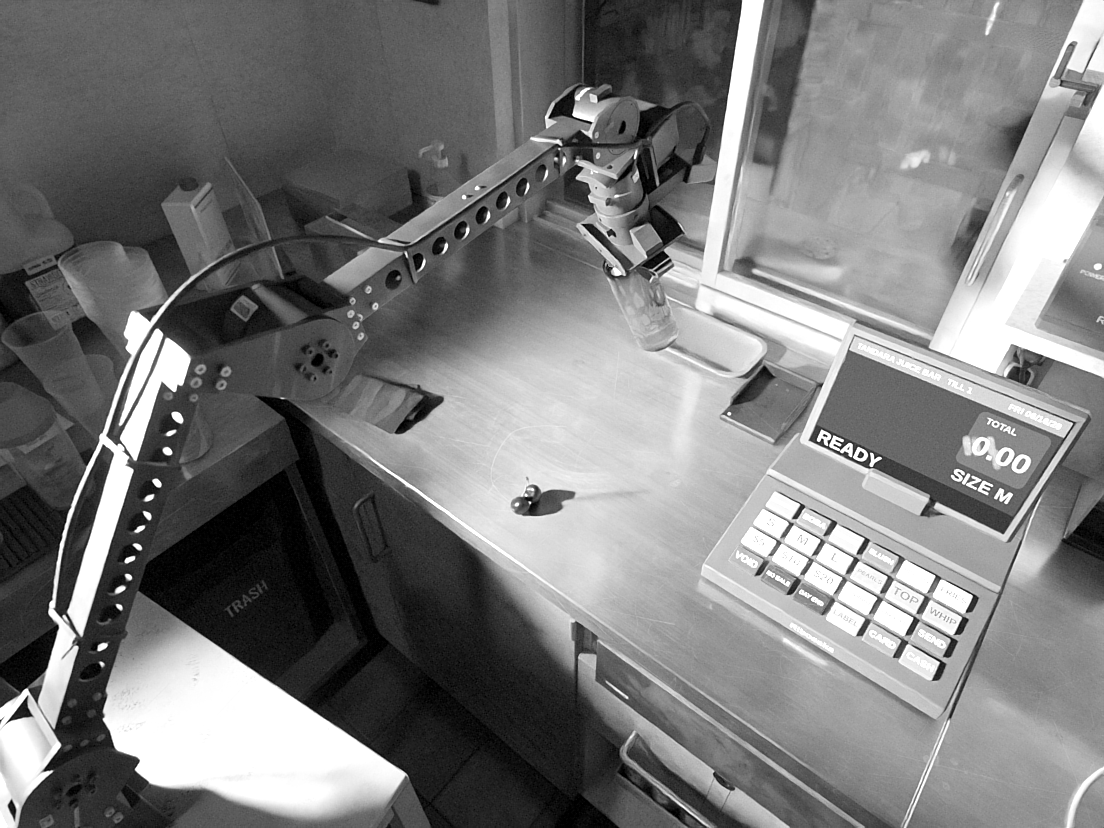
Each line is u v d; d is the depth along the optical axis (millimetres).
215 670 769
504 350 1223
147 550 519
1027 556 904
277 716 732
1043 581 877
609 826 1501
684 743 881
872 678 776
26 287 1191
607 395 1136
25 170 1278
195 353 454
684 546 920
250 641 1444
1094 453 982
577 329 1266
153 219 1500
